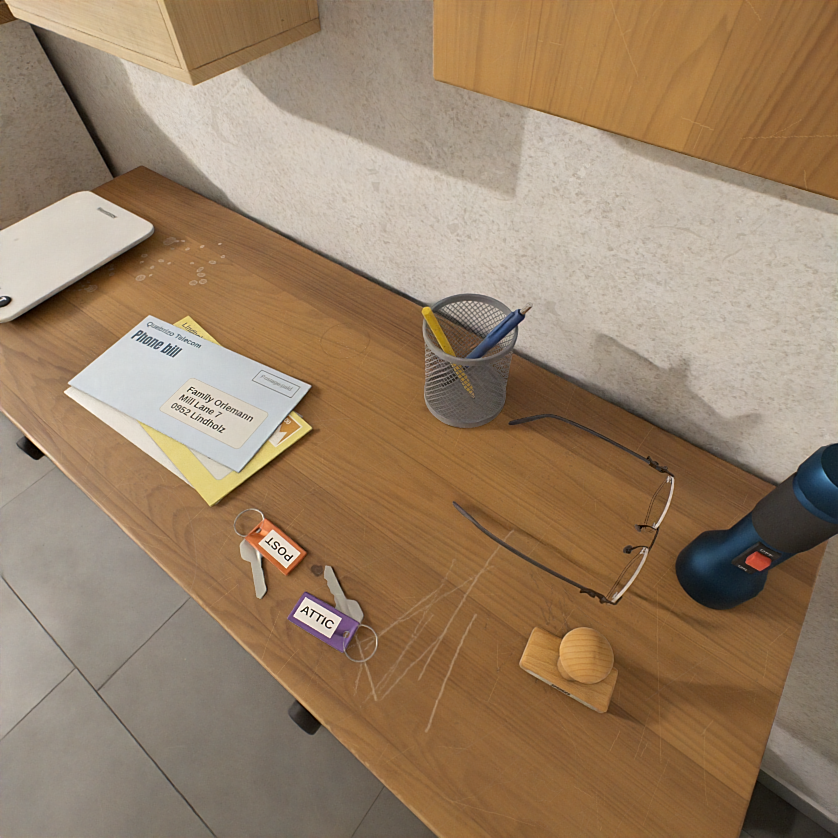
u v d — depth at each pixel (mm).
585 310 465
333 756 992
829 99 214
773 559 311
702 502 431
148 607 1166
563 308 479
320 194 590
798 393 391
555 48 266
